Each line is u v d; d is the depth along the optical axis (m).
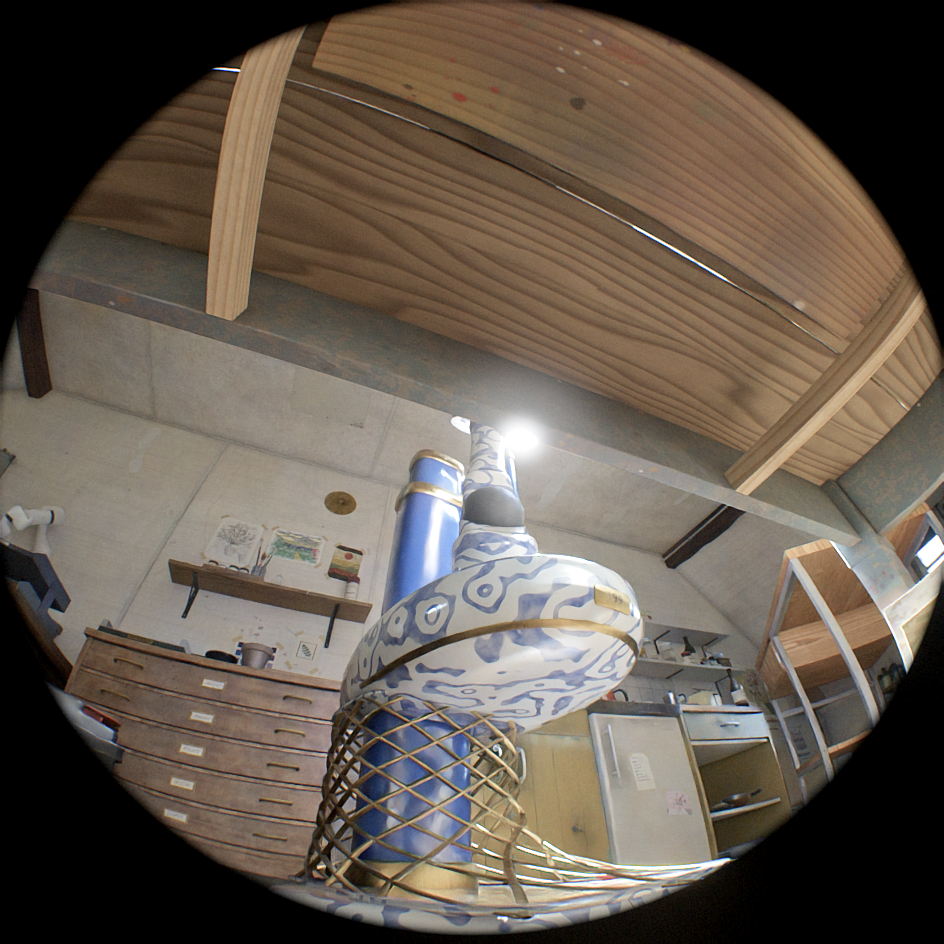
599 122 0.247
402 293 0.412
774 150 0.250
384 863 0.433
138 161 0.310
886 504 0.519
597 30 0.207
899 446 0.518
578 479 3.062
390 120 0.311
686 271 0.399
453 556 0.629
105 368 2.337
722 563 3.380
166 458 2.444
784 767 2.483
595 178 0.271
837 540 0.525
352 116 0.307
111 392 2.456
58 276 0.271
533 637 0.442
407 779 0.520
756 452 0.437
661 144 0.255
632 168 0.266
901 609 0.430
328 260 0.388
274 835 1.021
